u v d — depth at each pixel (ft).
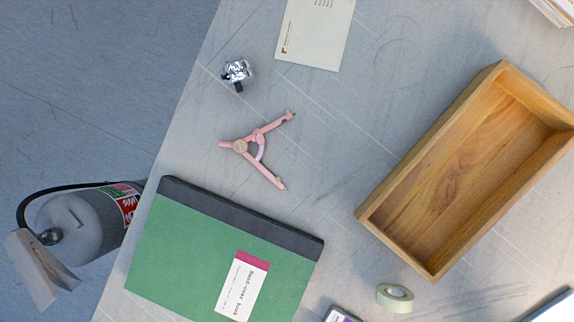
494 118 1.458
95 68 4.451
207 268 1.630
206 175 1.685
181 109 1.678
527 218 1.501
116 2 4.349
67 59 4.495
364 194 1.589
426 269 1.479
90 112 4.504
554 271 1.502
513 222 1.510
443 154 1.496
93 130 4.516
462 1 1.475
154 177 1.722
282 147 1.625
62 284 2.195
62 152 4.601
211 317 1.646
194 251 1.633
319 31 1.559
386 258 1.596
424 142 1.418
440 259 1.458
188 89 1.666
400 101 1.539
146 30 4.321
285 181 1.634
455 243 1.448
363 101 1.560
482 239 1.533
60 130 4.582
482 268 1.541
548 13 1.415
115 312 1.807
